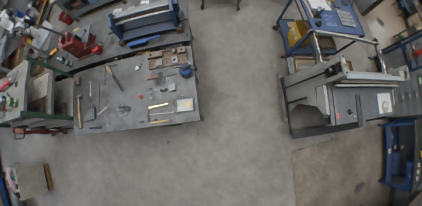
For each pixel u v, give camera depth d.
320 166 1.935
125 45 1.231
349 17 1.320
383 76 0.949
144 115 1.167
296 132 1.735
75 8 1.965
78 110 1.148
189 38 1.232
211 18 2.167
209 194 1.909
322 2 1.345
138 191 1.907
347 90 1.137
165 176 1.934
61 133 1.985
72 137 1.980
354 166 1.921
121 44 1.199
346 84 1.019
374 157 1.927
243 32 2.141
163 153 1.966
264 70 2.080
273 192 1.905
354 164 1.925
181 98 1.169
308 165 1.940
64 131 1.918
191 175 1.936
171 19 1.137
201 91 2.049
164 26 1.170
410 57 1.259
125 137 1.986
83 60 1.223
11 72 0.674
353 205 1.842
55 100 1.213
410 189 1.090
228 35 2.135
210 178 1.932
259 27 2.152
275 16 2.178
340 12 1.324
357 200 1.850
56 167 1.919
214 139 1.985
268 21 2.166
